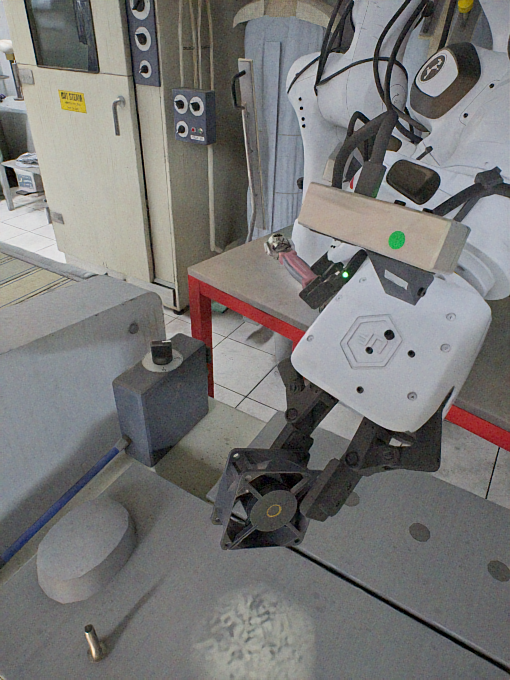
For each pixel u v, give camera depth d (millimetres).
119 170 2279
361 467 297
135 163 2205
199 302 1022
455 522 516
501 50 639
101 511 476
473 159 305
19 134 4257
